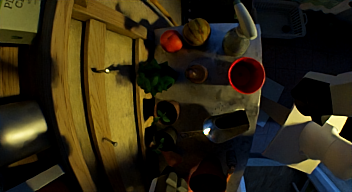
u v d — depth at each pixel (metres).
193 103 0.462
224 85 0.417
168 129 0.462
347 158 0.111
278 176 1.096
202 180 0.427
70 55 0.208
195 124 0.470
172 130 0.469
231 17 1.087
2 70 0.071
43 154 0.143
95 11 0.207
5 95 0.077
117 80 0.365
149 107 0.502
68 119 0.088
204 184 0.411
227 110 0.425
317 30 0.762
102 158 0.259
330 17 0.618
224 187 0.343
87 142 0.254
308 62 0.870
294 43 0.904
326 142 0.202
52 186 0.084
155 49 0.481
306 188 0.766
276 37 0.925
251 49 0.369
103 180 0.284
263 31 1.000
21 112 0.065
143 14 0.462
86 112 0.258
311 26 0.784
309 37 0.819
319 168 0.636
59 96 0.080
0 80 0.069
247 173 1.235
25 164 0.092
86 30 0.217
